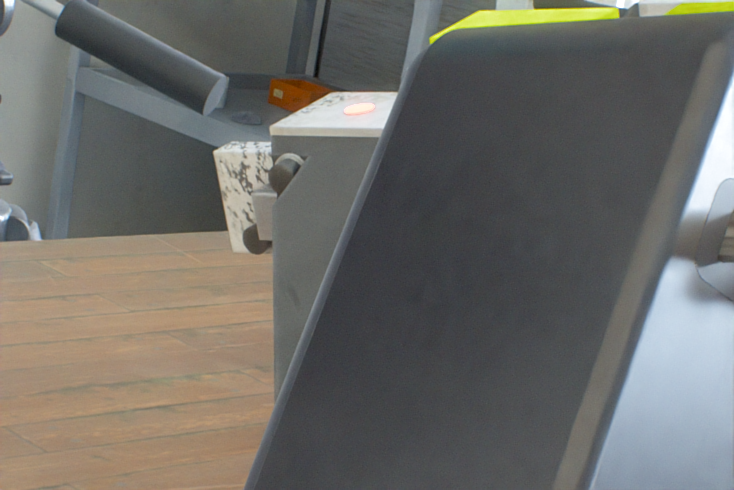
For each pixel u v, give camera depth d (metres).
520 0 2.307
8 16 1.157
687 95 0.234
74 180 3.168
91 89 2.945
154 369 0.700
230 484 0.603
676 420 0.230
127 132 3.213
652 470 0.227
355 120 0.336
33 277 0.788
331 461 0.249
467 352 0.240
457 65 0.267
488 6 3.164
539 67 0.255
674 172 0.230
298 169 0.332
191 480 0.600
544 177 0.244
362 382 0.251
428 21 2.448
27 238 1.172
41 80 3.070
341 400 0.252
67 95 2.986
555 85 0.251
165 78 1.094
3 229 1.161
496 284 0.242
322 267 0.307
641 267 0.227
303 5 3.247
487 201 0.250
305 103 3.034
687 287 0.230
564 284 0.234
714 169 0.232
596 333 0.226
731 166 0.234
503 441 0.229
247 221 0.371
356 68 3.387
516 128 0.252
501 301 0.240
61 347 0.706
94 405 0.651
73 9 1.104
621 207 0.233
